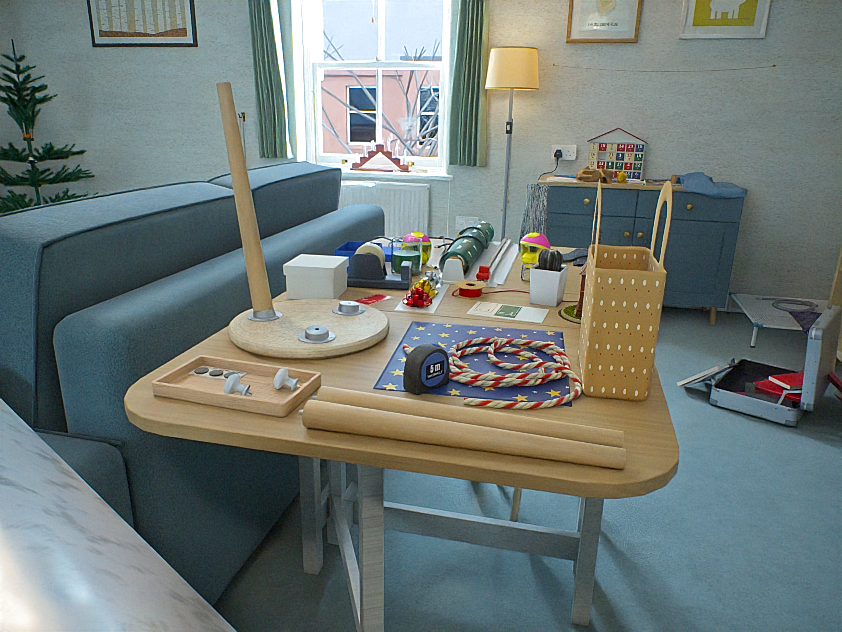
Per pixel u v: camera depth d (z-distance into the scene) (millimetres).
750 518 1928
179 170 4589
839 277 3040
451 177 4119
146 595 286
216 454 1393
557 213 3664
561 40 3759
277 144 4263
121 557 318
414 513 1644
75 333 1082
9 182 4000
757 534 1854
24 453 408
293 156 4349
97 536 328
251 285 1204
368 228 2283
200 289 1307
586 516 1422
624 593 1615
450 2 3976
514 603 1575
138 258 1313
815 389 2400
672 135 3772
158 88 4439
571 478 755
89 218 1219
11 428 458
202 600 327
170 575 336
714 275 3571
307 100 4371
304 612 1533
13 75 4590
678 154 3795
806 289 3852
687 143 3766
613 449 772
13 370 1145
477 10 3718
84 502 378
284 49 4154
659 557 1749
